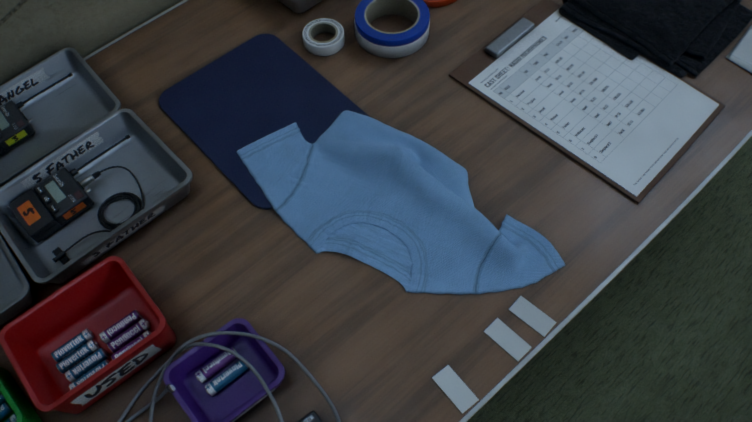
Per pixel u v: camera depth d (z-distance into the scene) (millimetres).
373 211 761
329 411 652
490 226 726
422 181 752
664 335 1426
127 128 826
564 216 763
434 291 714
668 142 809
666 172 787
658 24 885
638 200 767
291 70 888
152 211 748
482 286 716
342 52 909
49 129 847
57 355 671
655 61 878
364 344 688
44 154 775
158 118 855
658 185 782
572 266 729
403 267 730
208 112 853
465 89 868
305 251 747
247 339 688
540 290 715
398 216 755
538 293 713
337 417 634
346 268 734
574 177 791
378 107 856
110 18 910
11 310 688
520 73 874
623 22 897
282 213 769
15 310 695
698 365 1387
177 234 763
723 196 1608
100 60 913
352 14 947
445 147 819
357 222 753
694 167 794
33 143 836
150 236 763
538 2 951
